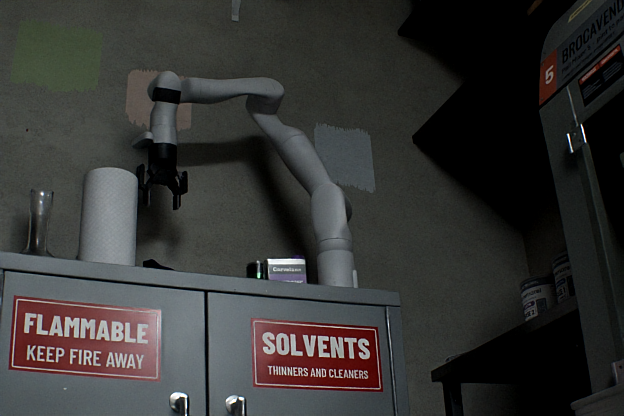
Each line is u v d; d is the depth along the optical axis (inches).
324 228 79.22
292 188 95.54
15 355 57.47
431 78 112.58
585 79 60.87
